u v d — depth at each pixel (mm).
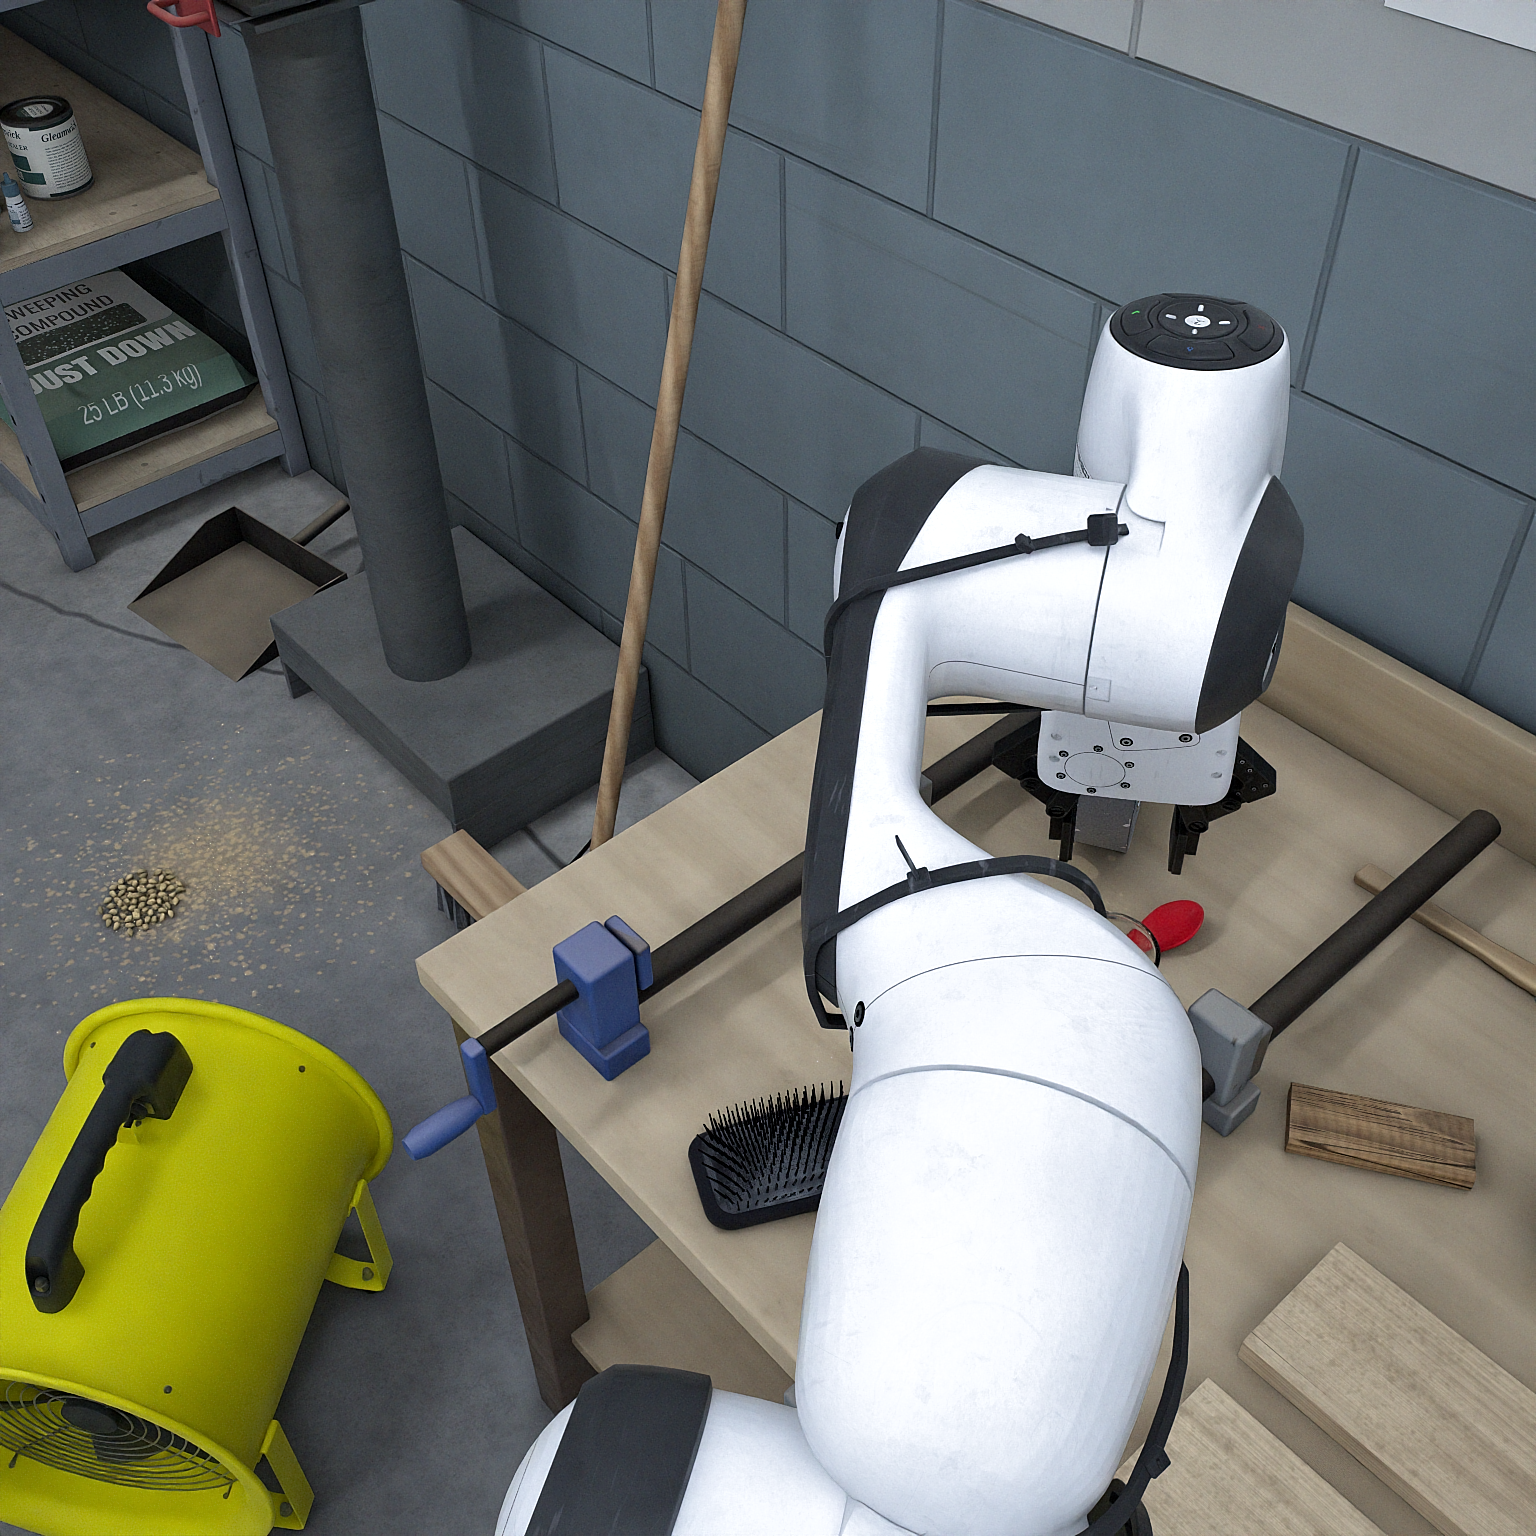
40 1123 2042
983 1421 430
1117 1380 449
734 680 2232
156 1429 1565
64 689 2627
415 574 2255
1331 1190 1113
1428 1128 1128
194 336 2951
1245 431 655
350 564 2853
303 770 2487
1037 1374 436
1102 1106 480
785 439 1878
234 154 2652
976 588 652
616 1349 1630
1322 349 1280
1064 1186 461
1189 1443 970
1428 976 1242
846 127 1563
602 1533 465
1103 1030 492
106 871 2344
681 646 2300
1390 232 1190
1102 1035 491
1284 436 696
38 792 2460
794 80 1587
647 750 2499
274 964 2218
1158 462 649
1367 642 1382
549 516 2420
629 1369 515
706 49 1663
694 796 1389
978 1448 431
